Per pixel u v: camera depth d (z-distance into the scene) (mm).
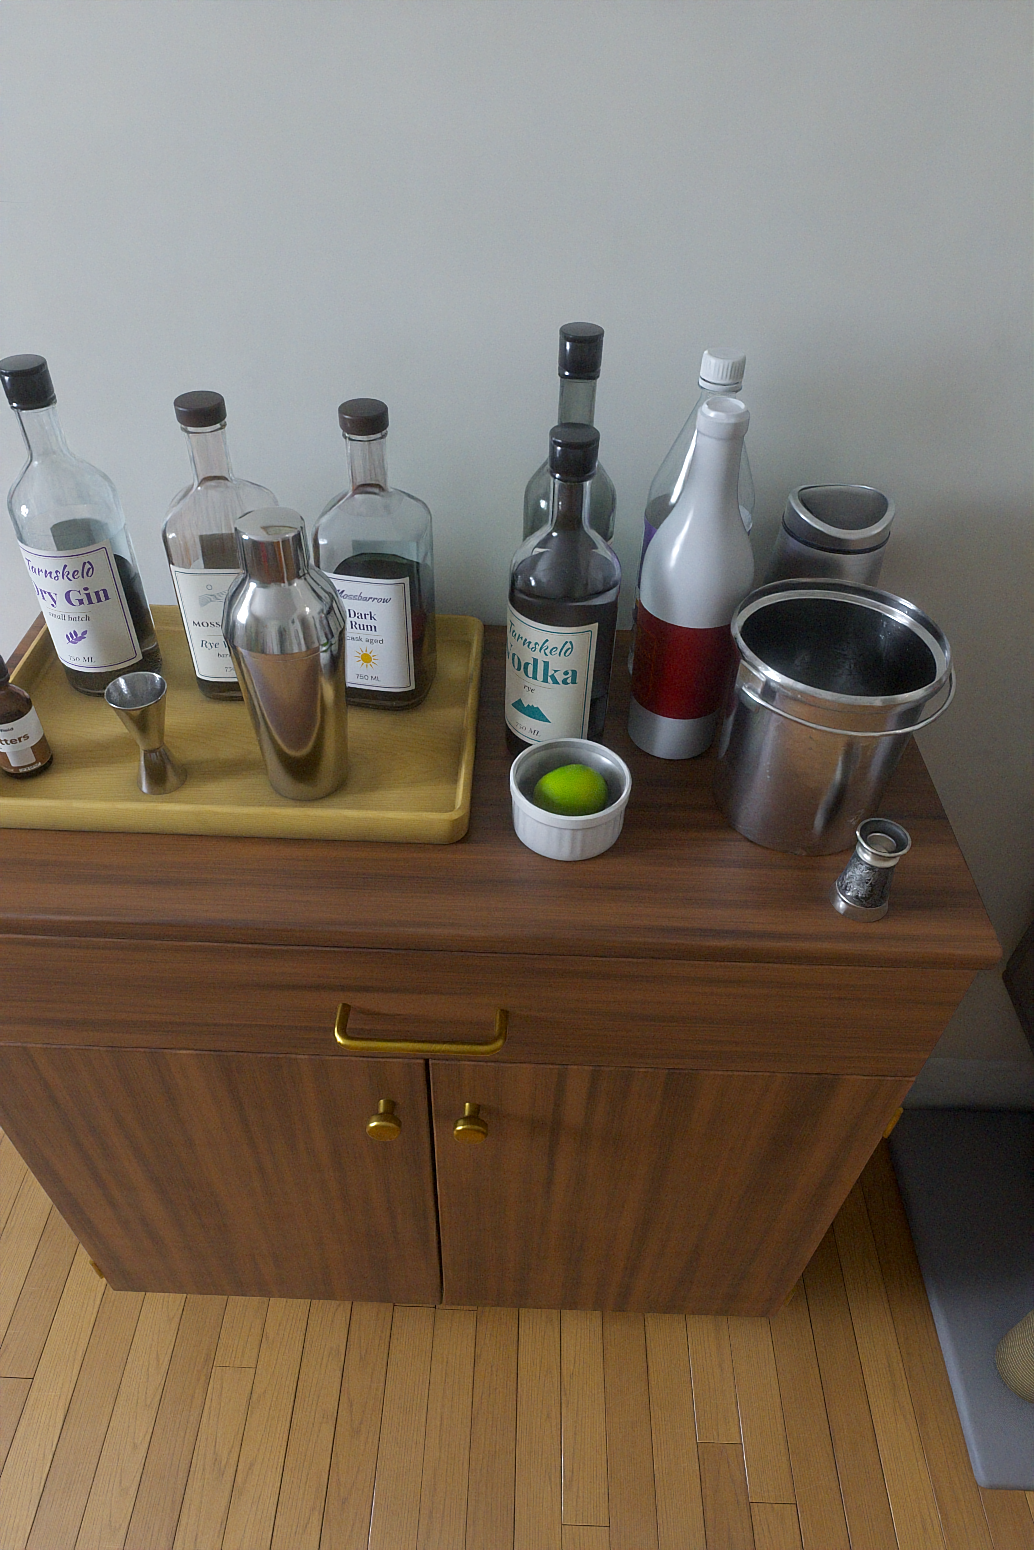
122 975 726
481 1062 797
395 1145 895
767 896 707
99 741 804
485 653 919
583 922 686
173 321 780
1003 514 872
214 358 799
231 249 743
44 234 739
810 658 766
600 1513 1171
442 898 700
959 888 717
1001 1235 1389
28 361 688
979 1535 1161
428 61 659
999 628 954
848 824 716
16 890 696
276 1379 1268
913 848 745
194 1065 810
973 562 905
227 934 685
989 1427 1214
